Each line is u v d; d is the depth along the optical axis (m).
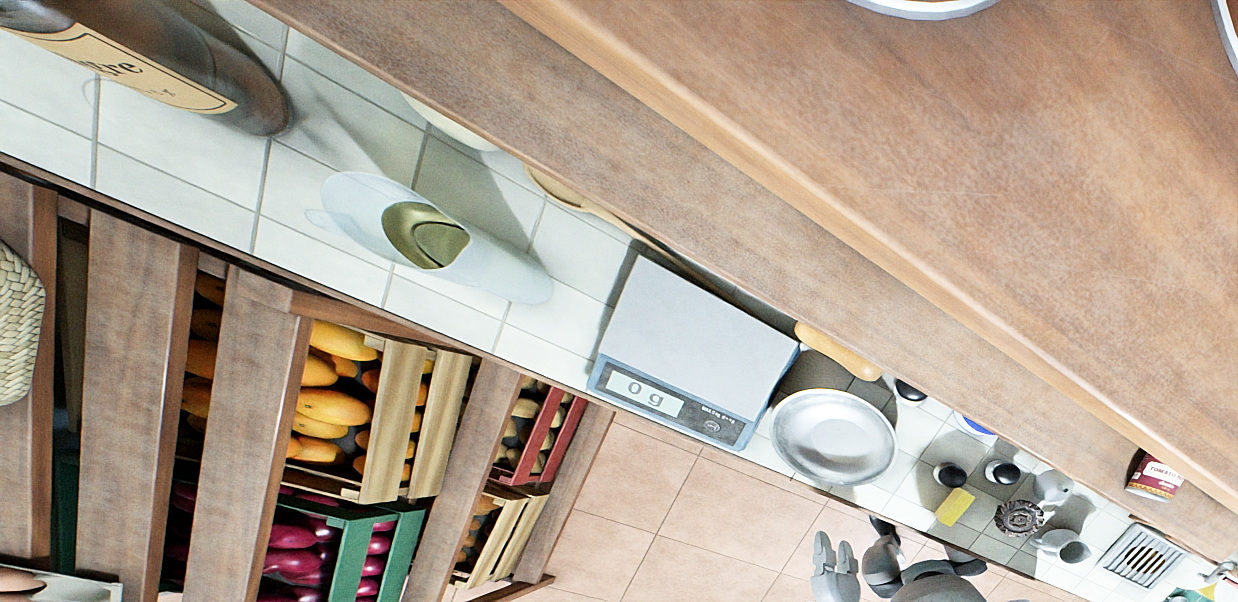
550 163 0.273
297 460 0.800
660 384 0.625
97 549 0.599
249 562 0.649
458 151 0.488
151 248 0.481
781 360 0.640
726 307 0.592
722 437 0.679
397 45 0.238
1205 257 0.153
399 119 0.468
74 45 0.343
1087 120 0.125
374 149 0.474
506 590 1.313
